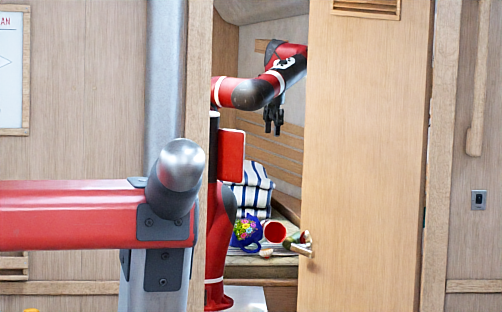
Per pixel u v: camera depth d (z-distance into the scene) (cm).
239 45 625.1
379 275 348.5
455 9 322.1
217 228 399.3
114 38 311.4
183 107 316.5
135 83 313.8
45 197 100.2
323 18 368.5
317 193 375.1
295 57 444.5
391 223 342.5
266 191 503.4
